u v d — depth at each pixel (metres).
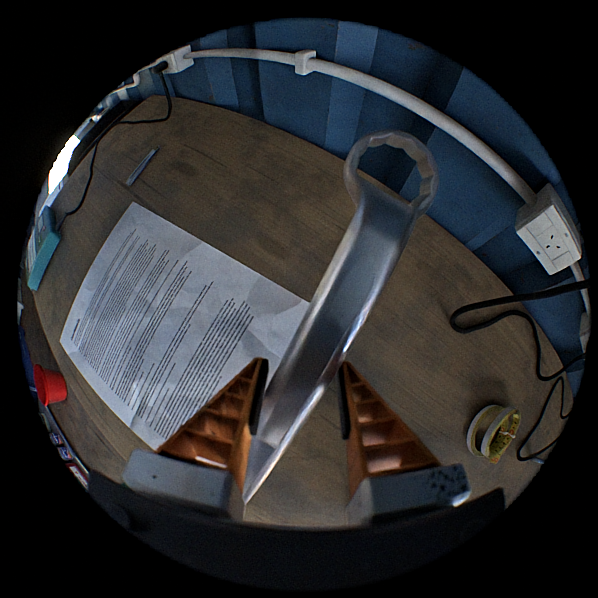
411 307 0.334
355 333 0.080
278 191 0.366
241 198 0.363
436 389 0.312
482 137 0.187
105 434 0.285
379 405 0.076
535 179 0.166
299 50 0.209
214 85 0.360
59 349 0.308
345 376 0.089
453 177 0.272
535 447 0.282
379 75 0.224
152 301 0.329
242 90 0.383
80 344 0.312
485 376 0.316
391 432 0.070
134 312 0.325
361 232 0.073
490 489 0.271
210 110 0.411
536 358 0.320
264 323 0.326
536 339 0.321
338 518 0.273
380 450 0.059
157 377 0.308
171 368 0.312
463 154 0.229
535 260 0.288
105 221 0.357
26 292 1.229
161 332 0.321
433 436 0.299
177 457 0.051
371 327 0.328
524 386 0.311
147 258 0.342
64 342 0.311
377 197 0.075
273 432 0.090
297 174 0.373
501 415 0.261
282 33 0.178
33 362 1.110
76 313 0.322
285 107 0.341
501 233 0.315
